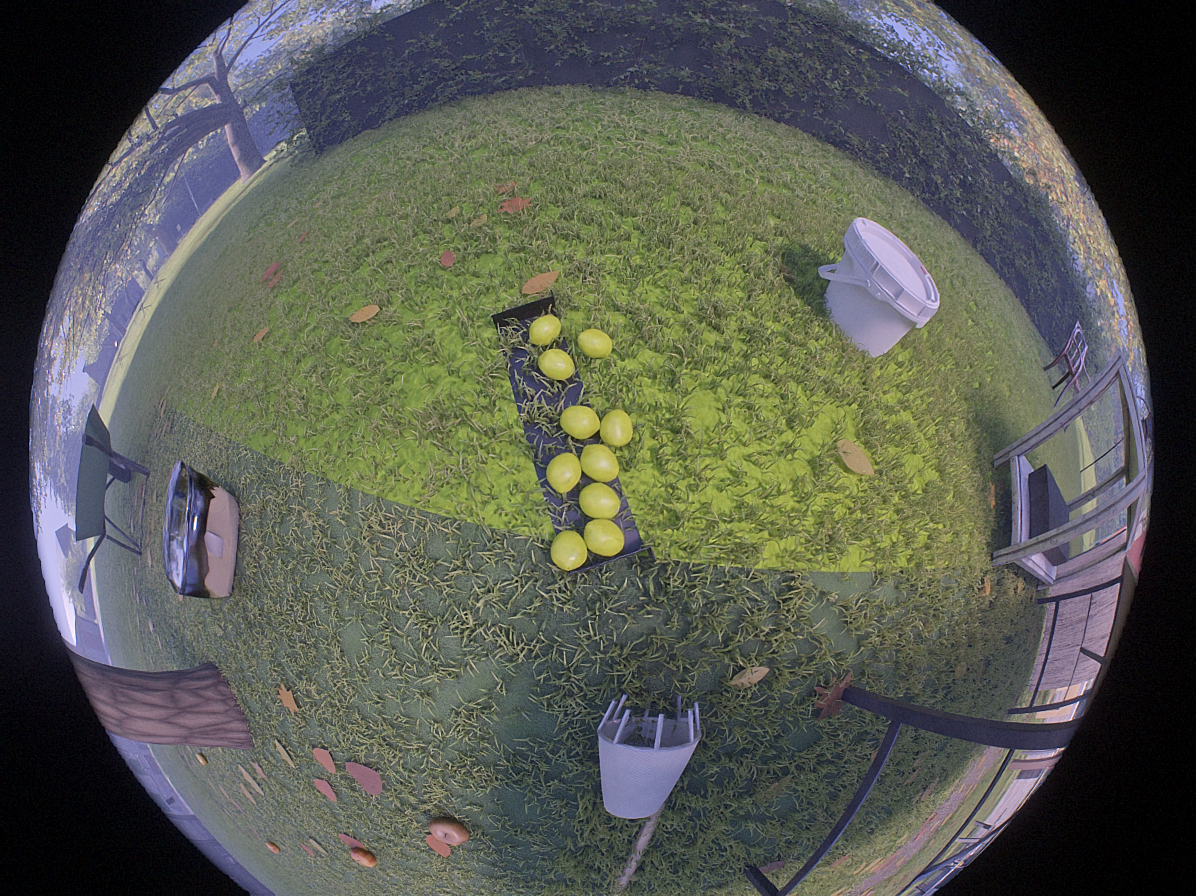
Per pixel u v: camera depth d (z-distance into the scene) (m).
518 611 0.491
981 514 0.462
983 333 0.706
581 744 0.404
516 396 0.603
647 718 0.423
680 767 0.305
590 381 0.596
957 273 0.848
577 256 0.690
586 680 0.446
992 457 0.534
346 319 0.682
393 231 0.777
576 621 0.486
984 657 0.321
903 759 0.278
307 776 0.296
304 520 0.518
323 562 0.506
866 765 0.298
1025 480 0.357
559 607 0.493
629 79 1.315
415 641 0.469
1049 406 0.587
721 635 0.471
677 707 0.409
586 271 0.677
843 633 0.450
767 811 0.314
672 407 0.575
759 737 0.391
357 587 0.495
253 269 0.868
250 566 0.484
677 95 1.332
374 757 0.369
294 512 0.528
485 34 0.816
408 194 0.875
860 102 0.752
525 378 0.614
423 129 1.178
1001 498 0.487
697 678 0.448
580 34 0.937
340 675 0.419
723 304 0.646
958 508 0.472
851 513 0.519
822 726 0.385
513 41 0.905
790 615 0.449
